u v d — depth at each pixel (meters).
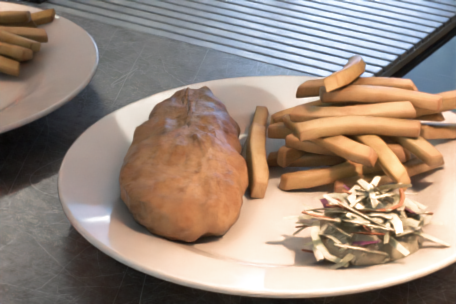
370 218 0.665
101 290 0.676
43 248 0.716
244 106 0.847
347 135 0.757
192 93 0.821
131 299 0.668
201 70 0.948
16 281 0.685
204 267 0.659
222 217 0.697
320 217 0.659
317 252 0.666
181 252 0.678
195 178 0.714
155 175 0.712
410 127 0.735
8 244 0.721
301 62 2.131
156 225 0.691
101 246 0.668
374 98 0.751
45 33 0.935
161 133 0.753
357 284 0.632
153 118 0.789
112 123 0.810
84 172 0.752
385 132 0.739
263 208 0.741
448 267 0.693
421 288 0.674
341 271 0.655
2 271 0.695
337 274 0.650
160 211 0.689
